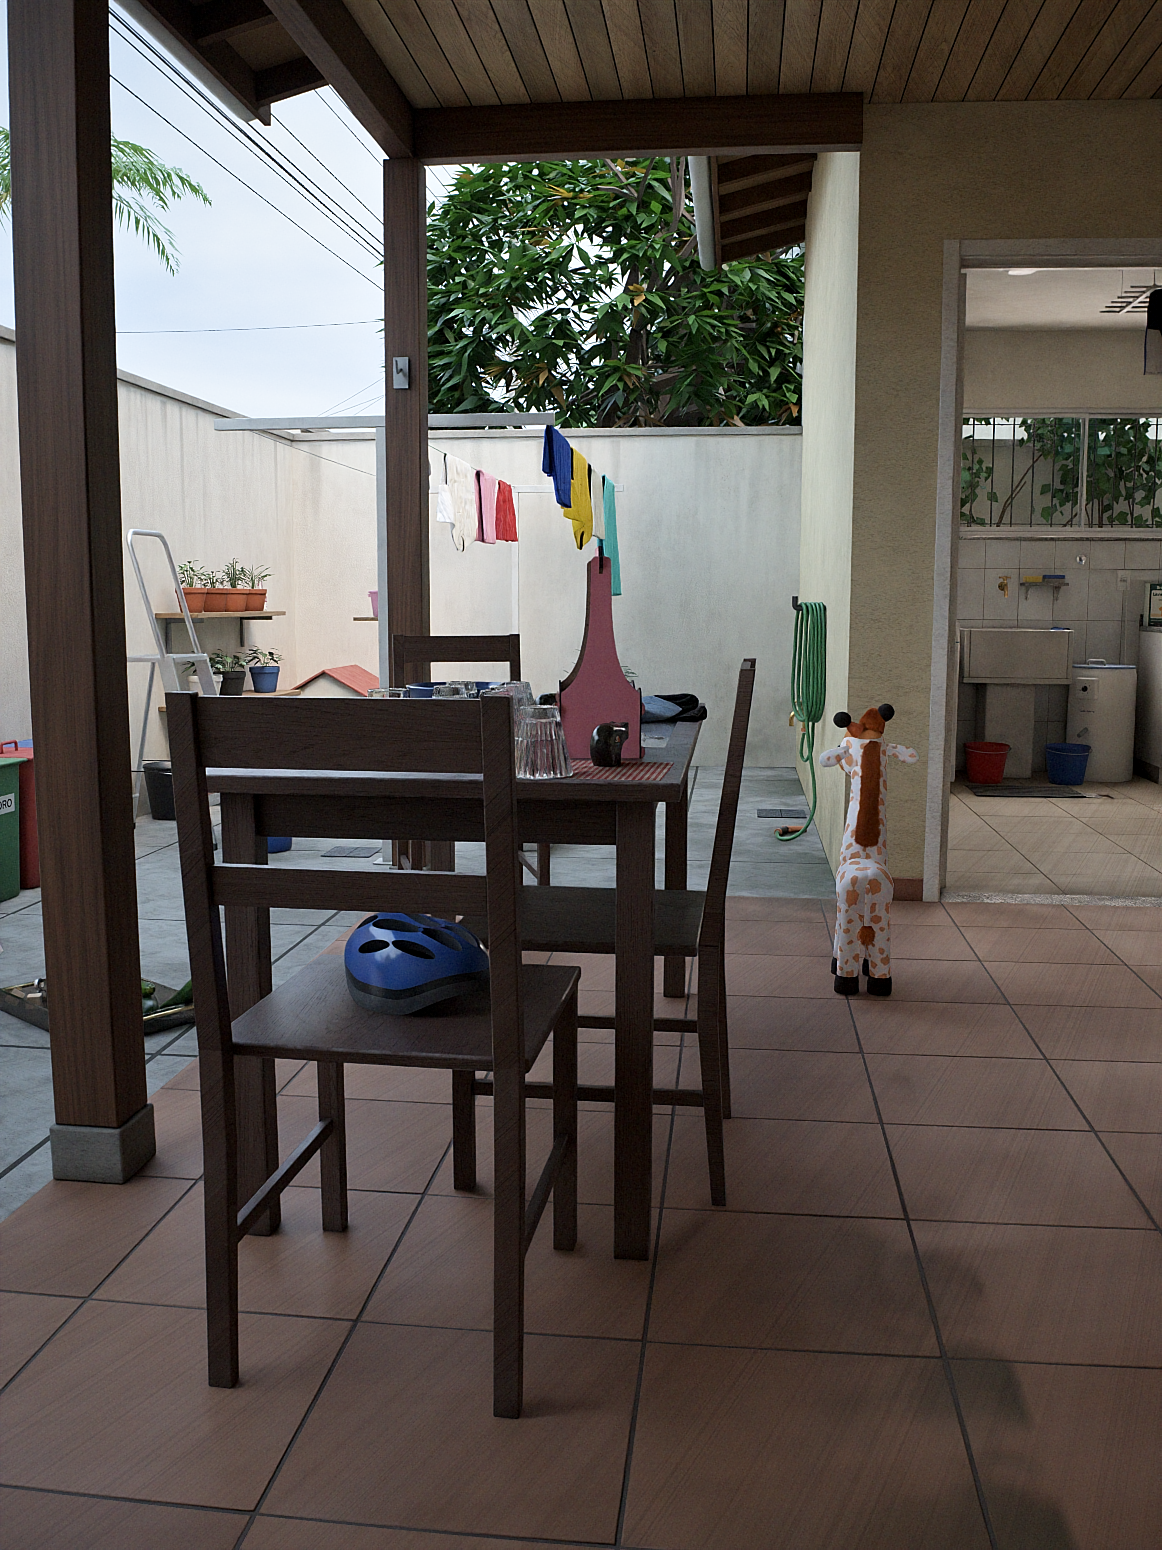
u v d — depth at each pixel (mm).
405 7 3437
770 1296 1892
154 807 6015
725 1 3399
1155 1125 2507
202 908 1572
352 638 8220
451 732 1481
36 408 2085
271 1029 1700
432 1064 1613
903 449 4241
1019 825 5932
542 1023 1731
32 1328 1787
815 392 6461
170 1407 1614
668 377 9880
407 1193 2229
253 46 4238
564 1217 2020
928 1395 1646
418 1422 1592
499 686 2418
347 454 8070
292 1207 2168
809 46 3677
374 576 8151
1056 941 3892
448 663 8169
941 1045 2977
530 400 9012
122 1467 1496
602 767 2018
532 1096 2208
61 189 2033
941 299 4166
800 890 4597
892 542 4284
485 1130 2496
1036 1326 1804
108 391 2152
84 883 2183
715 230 7273
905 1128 2504
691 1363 1721
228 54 4177
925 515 4261
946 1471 1496
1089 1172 2301
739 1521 1415
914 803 4388
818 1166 2335
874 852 3431
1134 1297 1876
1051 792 6939
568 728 2132
